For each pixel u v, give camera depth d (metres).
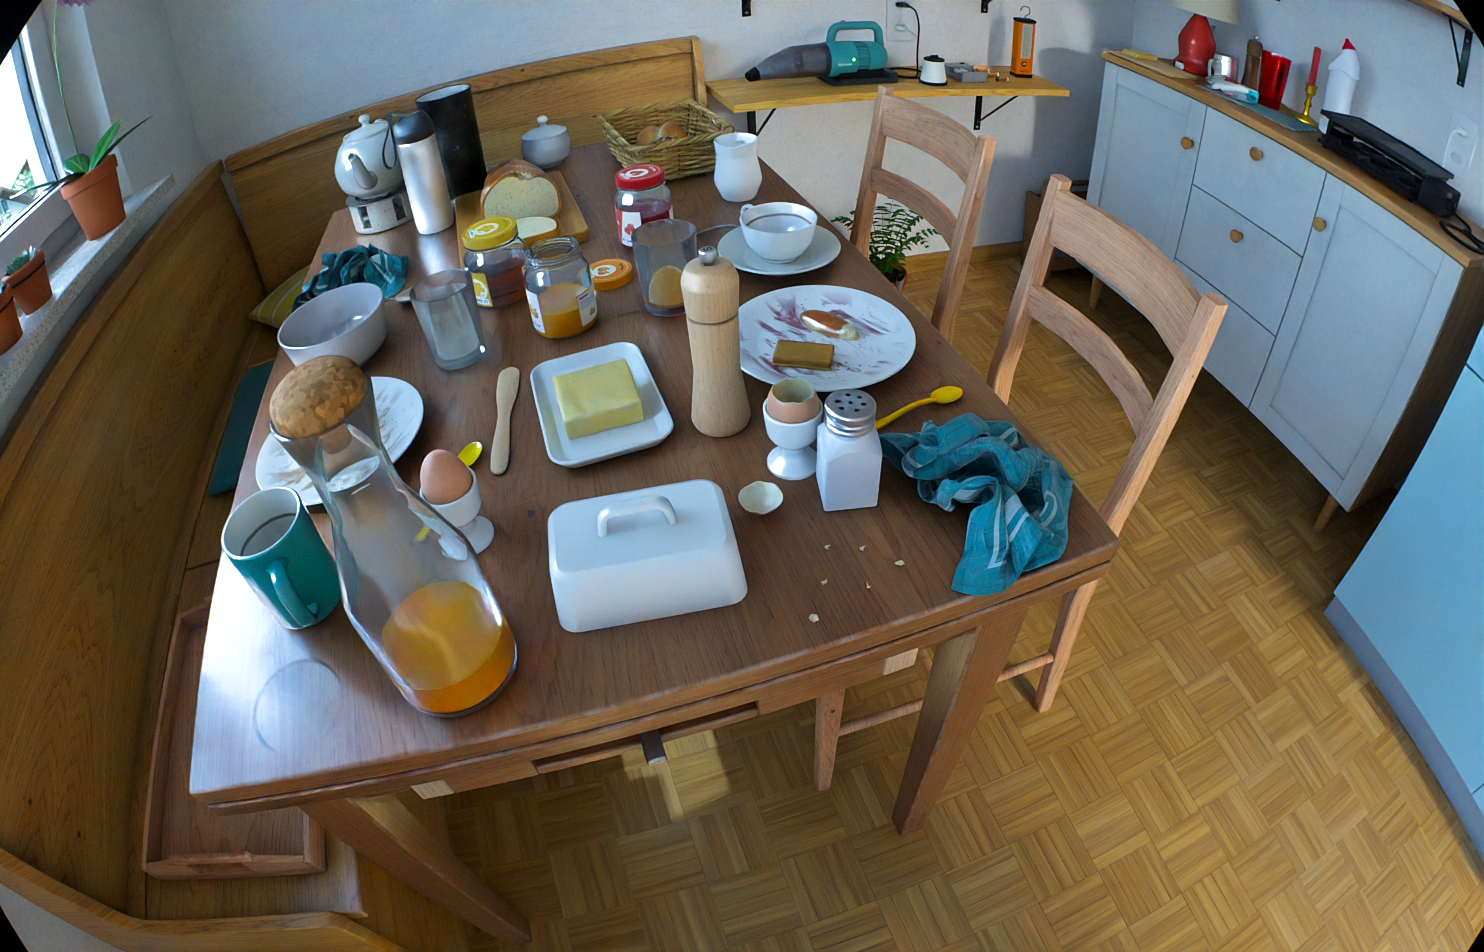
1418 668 1.025
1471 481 0.861
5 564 0.586
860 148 2.071
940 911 1.028
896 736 1.266
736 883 1.087
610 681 0.521
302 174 1.549
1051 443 1.793
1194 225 1.637
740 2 1.670
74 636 0.699
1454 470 0.899
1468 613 0.890
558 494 0.659
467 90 1.089
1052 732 1.242
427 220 1.085
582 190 1.175
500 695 0.513
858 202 1.432
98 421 0.874
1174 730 1.210
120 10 0.901
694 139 1.116
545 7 1.532
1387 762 1.055
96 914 0.490
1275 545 1.505
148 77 1.085
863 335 0.804
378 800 0.634
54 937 0.462
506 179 0.985
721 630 0.550
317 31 1.352
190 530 1.066
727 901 1.065
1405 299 1.068
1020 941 0.972
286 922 0.593
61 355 0.768
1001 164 2.238
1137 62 1.600
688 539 0.540
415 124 0.978
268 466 0.688
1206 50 1.545
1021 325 1.074
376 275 0.966
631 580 0.530
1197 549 1.518
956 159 1.156
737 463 0.677
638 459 0.687
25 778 0.505
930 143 1.223
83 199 0.818
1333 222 1.196
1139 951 0.921
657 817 1.176
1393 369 1.150
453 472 0.562
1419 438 1.300
